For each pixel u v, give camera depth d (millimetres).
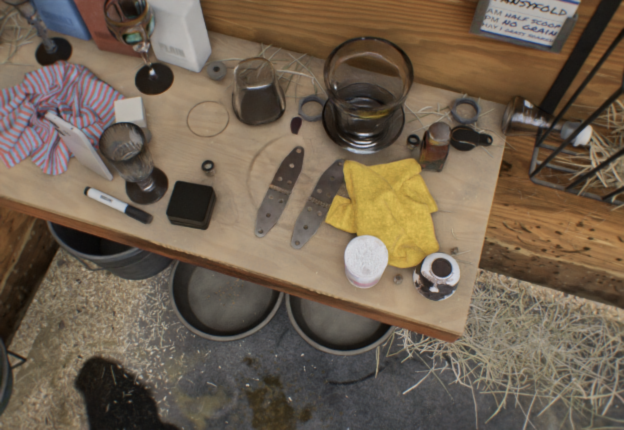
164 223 1118
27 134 1181
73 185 1150
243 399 1826
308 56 1260
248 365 1865
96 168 1126
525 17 940
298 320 1863
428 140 1071
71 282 1975
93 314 1935
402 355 1872
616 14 942
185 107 1215
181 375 1856
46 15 1243
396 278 1050
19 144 1185
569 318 1908
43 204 1136
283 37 1237
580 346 1876
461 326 1038
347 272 1038
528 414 1797
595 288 1842
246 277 1135
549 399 1816
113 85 1238
